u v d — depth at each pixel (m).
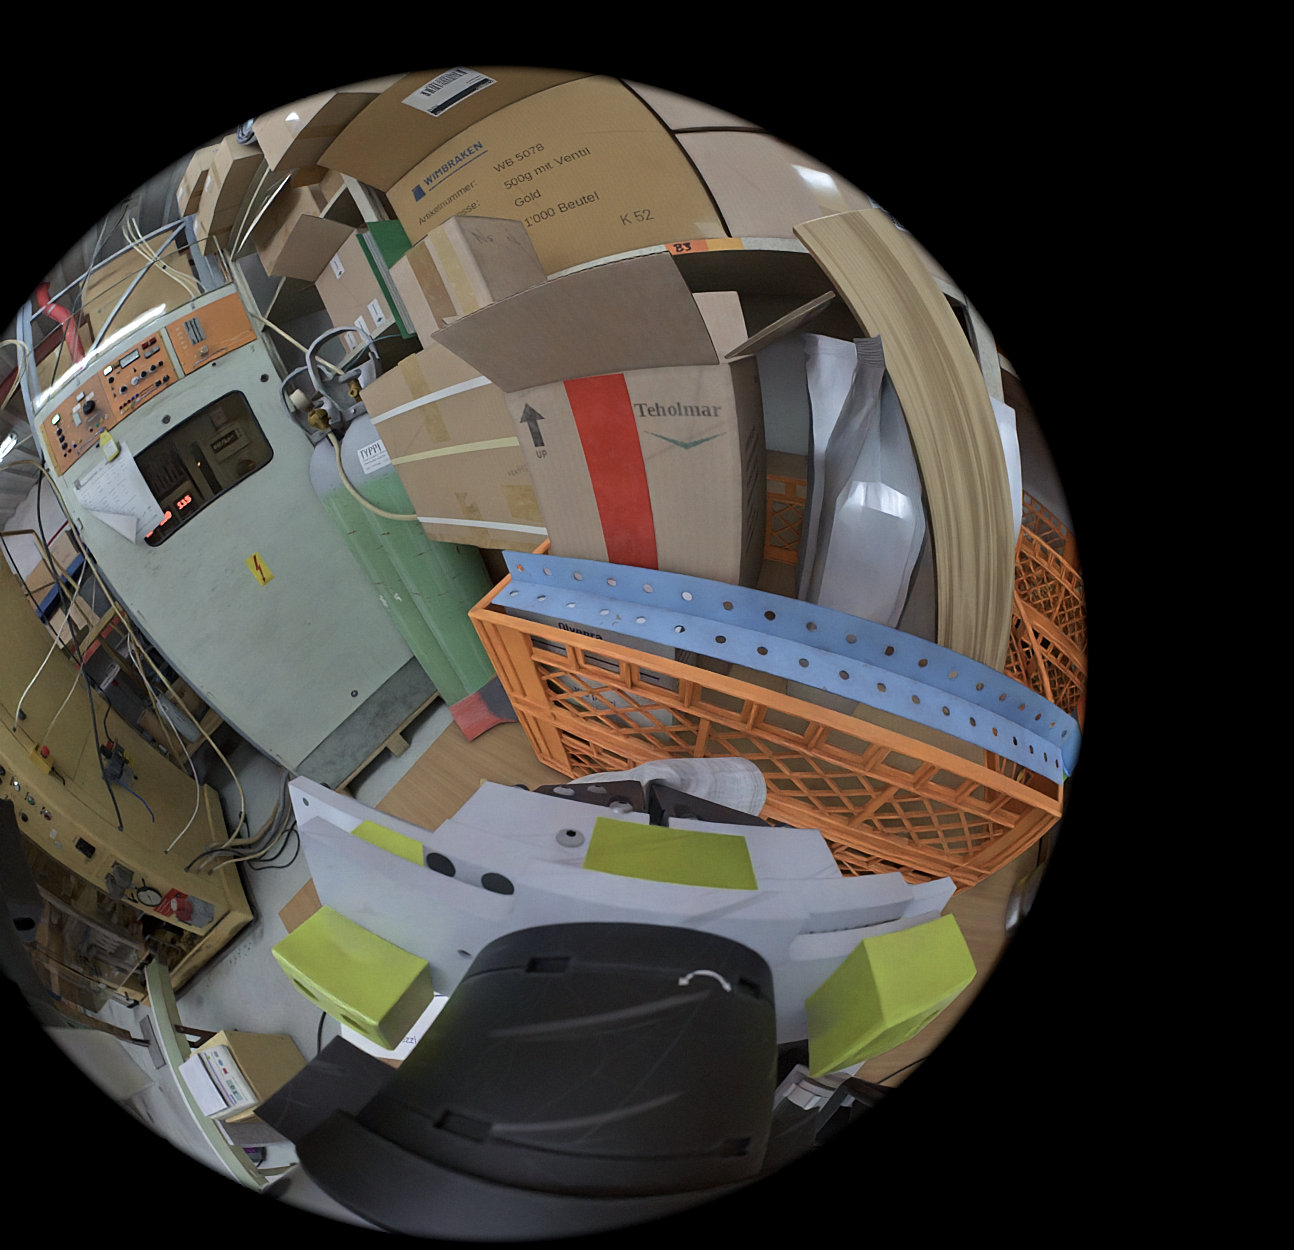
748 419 0.198
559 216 0.250
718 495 0.211
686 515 0.241
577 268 0.321
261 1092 0.304
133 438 0.521
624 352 0.168
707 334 0.124
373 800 1.465
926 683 0.117
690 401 0.176
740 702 0.313
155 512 0.655
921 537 0.112
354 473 0.717
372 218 0.342
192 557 0.790
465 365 0.361
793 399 0.553
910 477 0.100
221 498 0.797
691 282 0.367
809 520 0.287
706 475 0.207
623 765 0.361
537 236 0.298
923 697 0.115
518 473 0.450
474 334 0.183
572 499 0.303
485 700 0.638
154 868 0.774
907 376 0.069
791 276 0.203
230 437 0.781
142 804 0.974
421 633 1.226
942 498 0.100
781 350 0.478
